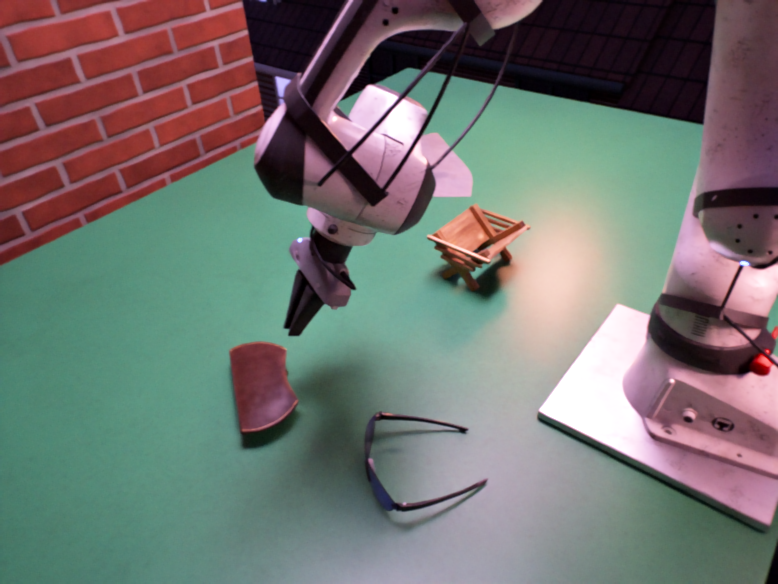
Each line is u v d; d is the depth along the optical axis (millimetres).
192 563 673
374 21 497
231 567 666
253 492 739
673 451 737
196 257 1154
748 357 683
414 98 1746
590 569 643
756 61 505
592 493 713
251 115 1576
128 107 1311
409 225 611
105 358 944
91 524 718
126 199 1387
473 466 751
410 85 483
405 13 490
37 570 678
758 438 706
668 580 631
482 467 749
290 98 538
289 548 680
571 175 1330
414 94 1771
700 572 636
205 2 1362
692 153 1378
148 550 688
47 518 728
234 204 1310
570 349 904
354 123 594
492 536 678
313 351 930
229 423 827
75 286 1100
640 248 1098
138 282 1100
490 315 975
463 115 1628
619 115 1569
